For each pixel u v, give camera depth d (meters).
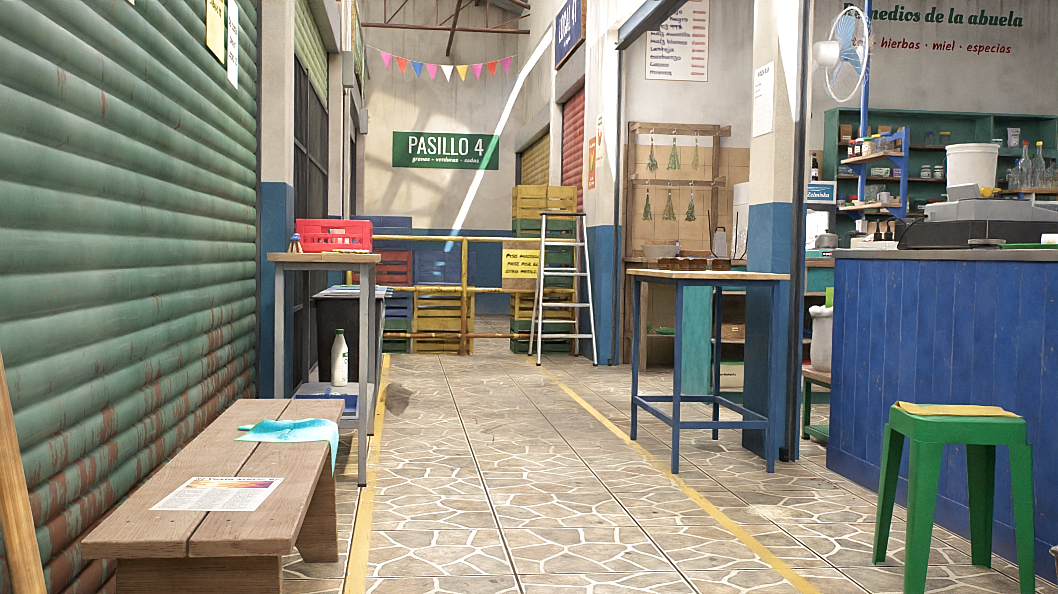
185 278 2.841
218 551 1.451
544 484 3.742
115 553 1.433
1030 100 8.330
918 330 3.413
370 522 3.172
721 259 4.534
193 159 2.963
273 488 1.760
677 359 3.935
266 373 4.277
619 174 7.736
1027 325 2.820
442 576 2.657
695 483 3.804
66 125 1.819
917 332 3.419
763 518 3.309
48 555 1.756
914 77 8.194
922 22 8.178
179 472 1.873
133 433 2.310
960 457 3.148
